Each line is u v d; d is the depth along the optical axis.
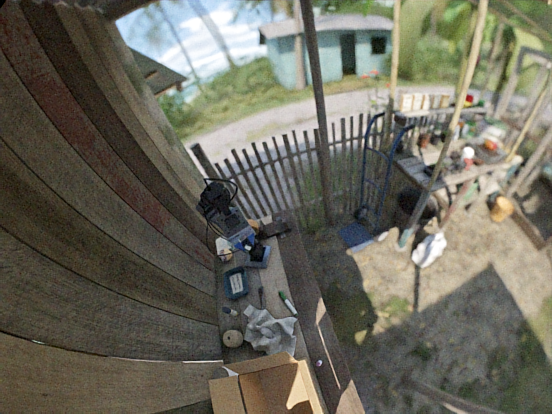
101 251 0.313
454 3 0.982
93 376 0.168
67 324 0.163
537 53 0.559
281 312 0.776
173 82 1.128
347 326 1.419
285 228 1.022
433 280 1.503
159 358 0.375
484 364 0.959
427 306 1.382
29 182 0.121
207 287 0.822
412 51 1.181
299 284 0.844
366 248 1.821
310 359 0.654
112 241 0.359
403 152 1.344
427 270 1.566
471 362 1.008
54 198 0.187
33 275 0.118
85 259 0.257
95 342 0.212
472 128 1.309
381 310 1.448
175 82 1.152
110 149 0.382
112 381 0.204
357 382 1.140
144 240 0.499
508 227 1.621
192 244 0.819
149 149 0.608
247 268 0.933
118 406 0.181
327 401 0.536
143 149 0.566
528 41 0.746
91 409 0.123
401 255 1.711
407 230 1.512
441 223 1.740
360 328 1.392
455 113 0.631
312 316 0.749
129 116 0.475
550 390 0.547
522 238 1.491
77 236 0.245
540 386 0.623
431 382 1.015
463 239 1.673
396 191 2.218
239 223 0.502
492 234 1.624
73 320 0.181
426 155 1.292
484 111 1.084
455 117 0.644
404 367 1.139
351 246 1.852
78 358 0.156
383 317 1.410
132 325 0.338
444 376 1.013
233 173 1.278
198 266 0.810
